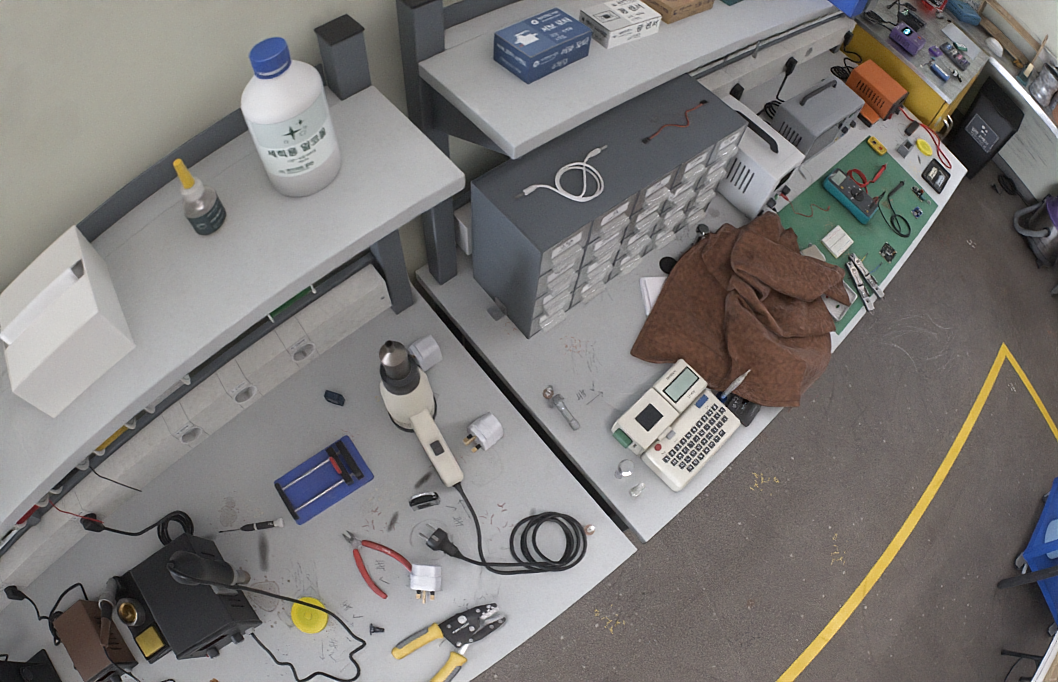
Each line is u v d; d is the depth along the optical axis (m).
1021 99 2.153
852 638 1.548
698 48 0.676
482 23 0.668
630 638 1.559
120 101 0.449
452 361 1.064
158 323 0.481
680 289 1.131
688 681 1.503
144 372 0.461
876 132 1.423
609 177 0.890
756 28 0.716
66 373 0.414
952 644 1.508
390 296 1.032
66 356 0.401
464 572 0.917
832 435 1.842
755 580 1.637
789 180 1.192
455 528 0.946
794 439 1.831
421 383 0.886
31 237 0.464
